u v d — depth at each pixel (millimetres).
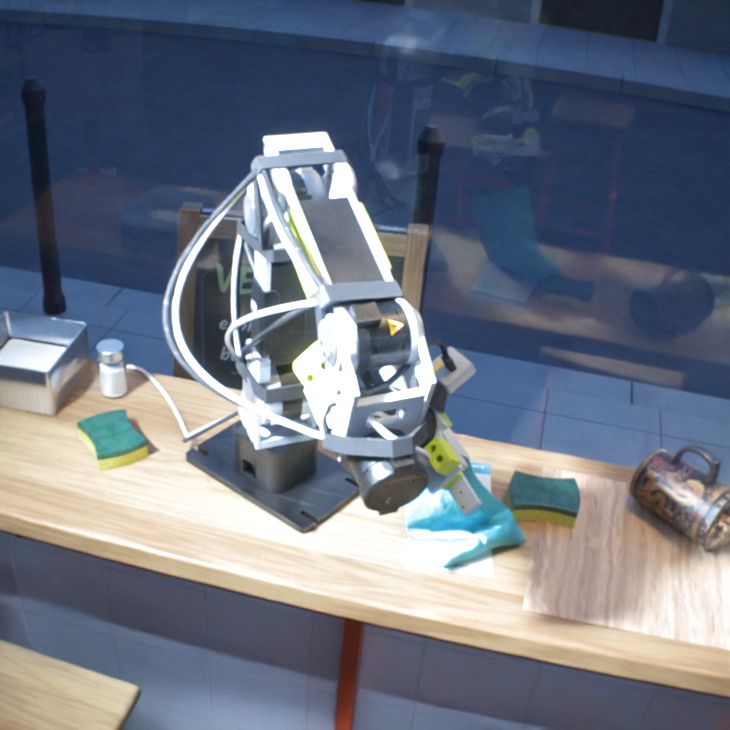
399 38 7508
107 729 1183
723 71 7549
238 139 5532
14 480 1156
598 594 1052
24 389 1256
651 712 1529
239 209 4668
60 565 1708
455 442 945
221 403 1324
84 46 7249
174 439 1249
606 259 4456
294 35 7436
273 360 1053
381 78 6833
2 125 5585
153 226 4449
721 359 3740
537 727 1620
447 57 7230
